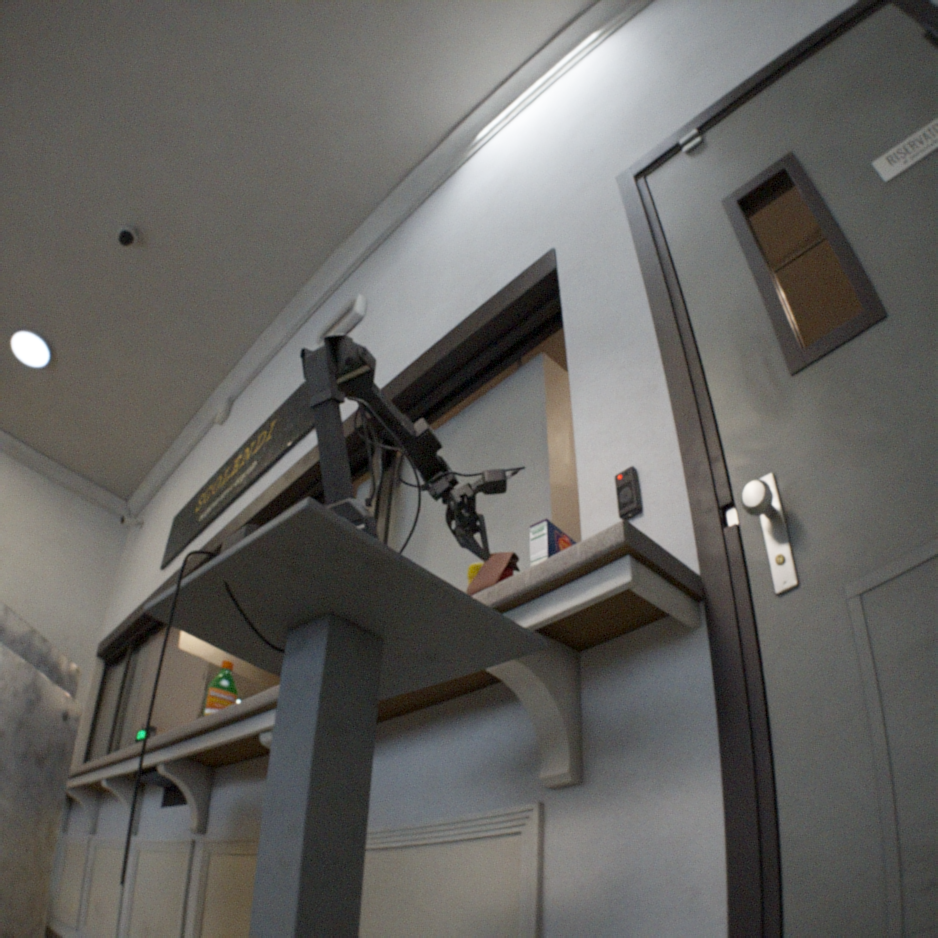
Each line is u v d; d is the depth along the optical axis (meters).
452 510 1.301
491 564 1.226
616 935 0.893
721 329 1.290
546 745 1.144
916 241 0.964
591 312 1.650
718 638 1.013
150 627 3.801
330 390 1.091
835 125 1.214
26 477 4.578
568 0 2.257
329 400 1.093
